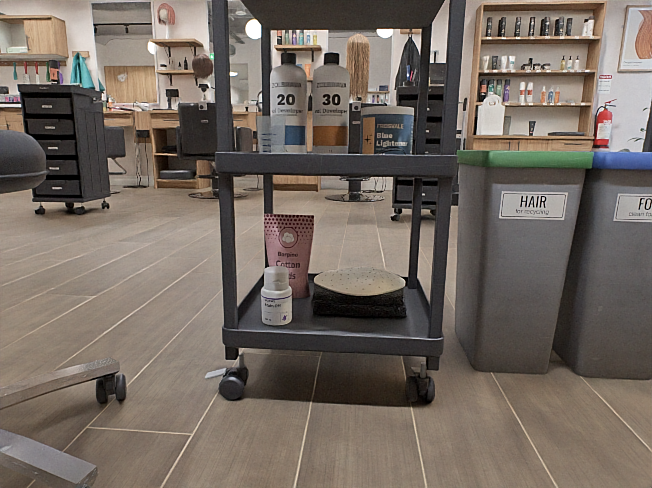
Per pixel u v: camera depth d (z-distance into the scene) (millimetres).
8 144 525
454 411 833
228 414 815
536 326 944
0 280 1594
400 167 726
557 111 4817
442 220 745
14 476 658
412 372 976
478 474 673
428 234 2534
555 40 4532
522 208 885
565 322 1020
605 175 859
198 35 4977
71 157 3350
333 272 1010
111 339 1123
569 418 815
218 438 748
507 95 4651
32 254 1972
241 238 2364
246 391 892
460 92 4868
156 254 1998
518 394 893
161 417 804
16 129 4944
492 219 896
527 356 962
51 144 2971
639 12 4548
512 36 4700
